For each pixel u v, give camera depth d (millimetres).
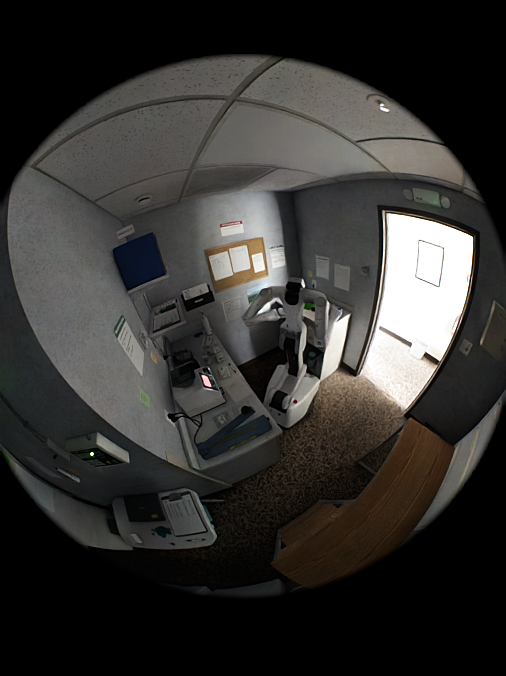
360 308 1552
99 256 582
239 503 963
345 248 1423
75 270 359
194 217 1398
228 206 1478
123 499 508
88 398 278
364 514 234
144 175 503
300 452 1327
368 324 1513
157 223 1271
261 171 867
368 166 525
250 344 2400
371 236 1085
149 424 546
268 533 635
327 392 1858
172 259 1496
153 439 504
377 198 816
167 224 1319
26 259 116
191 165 591
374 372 1856
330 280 1816
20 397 126
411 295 1701
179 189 908
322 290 2010
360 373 1906
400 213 726
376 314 1404
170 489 667
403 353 1903
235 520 798
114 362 505
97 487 407
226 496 1039
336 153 479
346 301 1708
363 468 934
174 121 197
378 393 1577
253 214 1624
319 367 1954
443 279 1054
